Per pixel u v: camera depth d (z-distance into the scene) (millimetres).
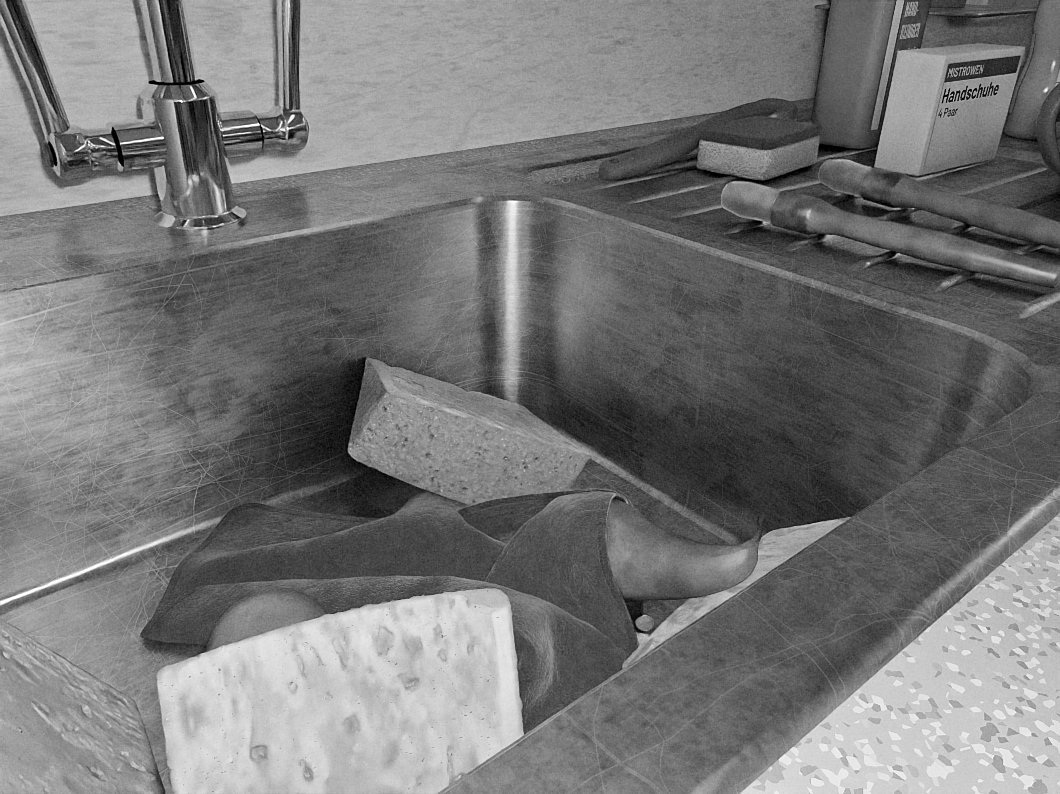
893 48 732
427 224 565
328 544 481
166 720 288
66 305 439
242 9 580
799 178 676
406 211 554
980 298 442
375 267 549
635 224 535
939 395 405
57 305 437
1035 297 445
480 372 633
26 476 453
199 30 568
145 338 470
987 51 663
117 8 533
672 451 552
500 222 597
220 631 373
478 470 495
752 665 203
